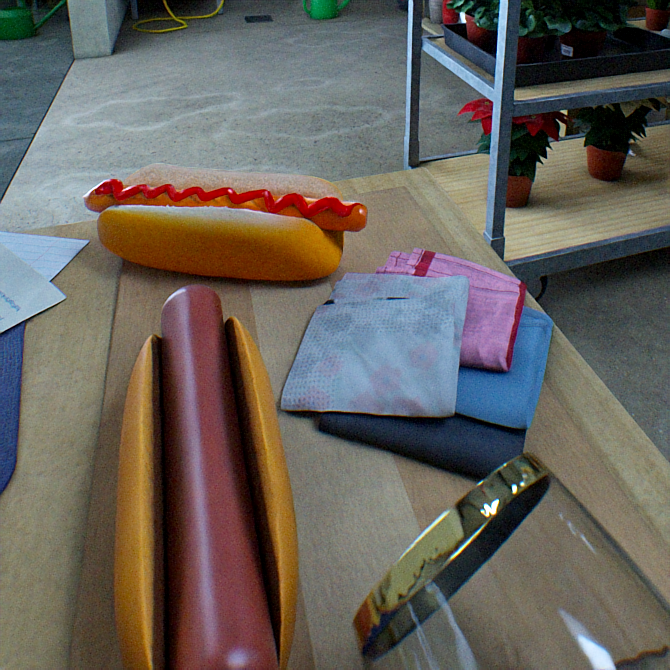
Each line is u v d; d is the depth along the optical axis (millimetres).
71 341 323
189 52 3654
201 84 3123
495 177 1343
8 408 281
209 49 3717
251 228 345
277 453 215
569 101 1355
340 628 199
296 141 2488
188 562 181
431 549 148
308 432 268
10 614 205
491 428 264
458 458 249
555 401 285
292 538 194
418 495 242
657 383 1334
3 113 2737
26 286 361
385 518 233
